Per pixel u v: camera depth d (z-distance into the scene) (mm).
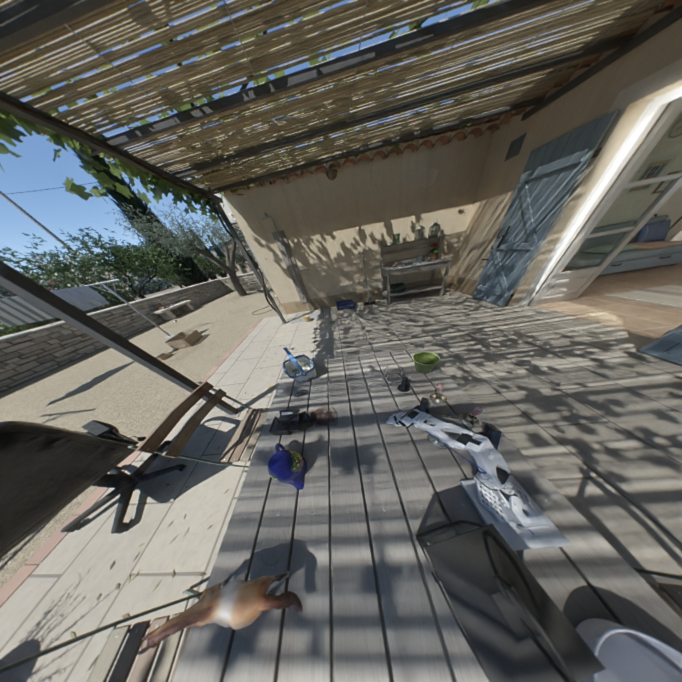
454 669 267
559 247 1975
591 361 1472
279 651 307
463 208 2774
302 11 733
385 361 962
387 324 2762
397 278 3595
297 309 4063
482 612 210
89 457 827
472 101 1529
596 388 1256
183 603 733
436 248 3068
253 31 760
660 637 263
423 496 447
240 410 1643
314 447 606
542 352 1659
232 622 277
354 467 531
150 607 738
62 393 2552
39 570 899
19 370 3145
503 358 1677
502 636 194
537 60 1255
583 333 1799
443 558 256
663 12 1094
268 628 323
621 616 280
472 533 278
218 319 4826
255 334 3338
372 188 2558
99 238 6308
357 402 746
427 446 549
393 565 361
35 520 714
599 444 969
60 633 719
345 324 3039
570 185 1626
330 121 1401
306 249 3129
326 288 3701
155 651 449
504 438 532
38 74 747
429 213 2805
